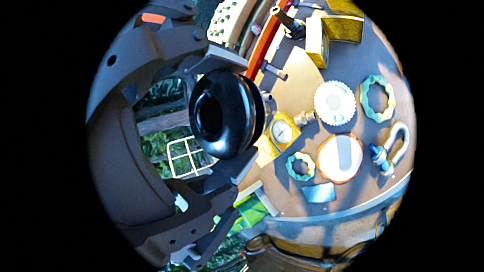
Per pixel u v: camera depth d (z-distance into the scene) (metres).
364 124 0.095
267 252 1.188
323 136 0.170
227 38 0.195
